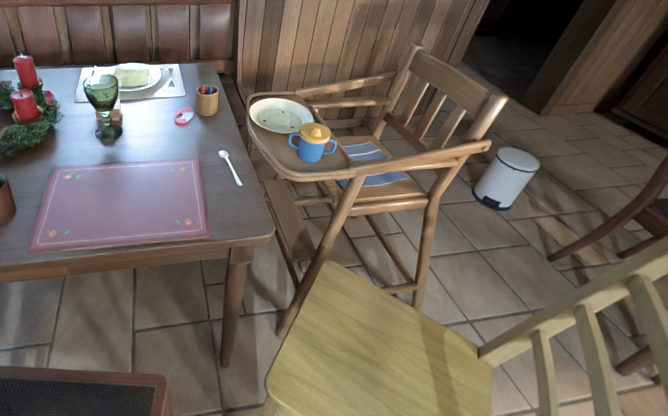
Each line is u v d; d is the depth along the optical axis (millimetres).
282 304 1386
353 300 920
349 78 2173
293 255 1143
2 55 1703
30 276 752
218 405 1114
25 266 675
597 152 2265
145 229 735
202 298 1395
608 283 609
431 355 818
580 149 2286
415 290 1288
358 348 825
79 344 1245
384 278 1492
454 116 1015
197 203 798
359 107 2315
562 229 1740
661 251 554
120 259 707
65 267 761
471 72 3187
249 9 1828
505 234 1703
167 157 933
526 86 2994
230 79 1960
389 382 771
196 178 864
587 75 2465
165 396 749
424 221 1127
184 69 1363
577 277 1525
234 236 734
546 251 1630
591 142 2354
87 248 697
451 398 750
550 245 1659
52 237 711
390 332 857
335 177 896
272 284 1454
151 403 736
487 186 1836
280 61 2030
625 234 1727
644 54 2435
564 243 1671
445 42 2128
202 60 1873
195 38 1873
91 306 1356
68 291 1401
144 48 1794
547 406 607
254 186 856
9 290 1397
